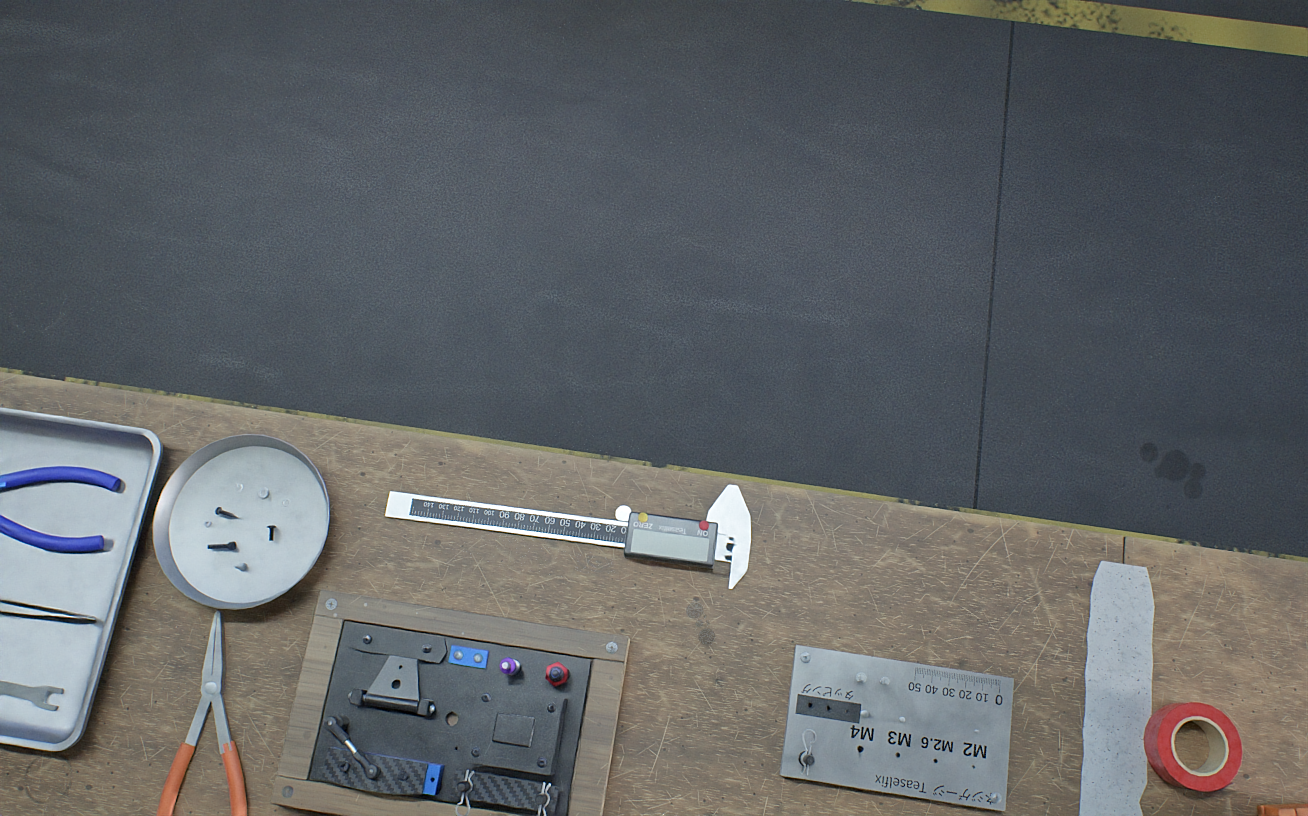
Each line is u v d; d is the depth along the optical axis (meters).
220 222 1.571
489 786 0.608
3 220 1.576
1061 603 0.661
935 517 0.676
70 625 0.661
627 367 1.504
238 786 0.633
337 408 1.494
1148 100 1.603
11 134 1.613
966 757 0.628
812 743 0.631
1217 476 1.452
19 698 0.650
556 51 1.638
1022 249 1.543
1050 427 1.473
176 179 1.590
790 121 1.602
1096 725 0.641
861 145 1.590
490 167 1.588
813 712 0.636
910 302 1.524
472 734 0.610
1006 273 1.533
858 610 0.661
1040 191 1.566
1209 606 0.659
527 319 1.525
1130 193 1.563
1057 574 0.665
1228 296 1.520
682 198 1.571
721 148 1.591
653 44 1.639
